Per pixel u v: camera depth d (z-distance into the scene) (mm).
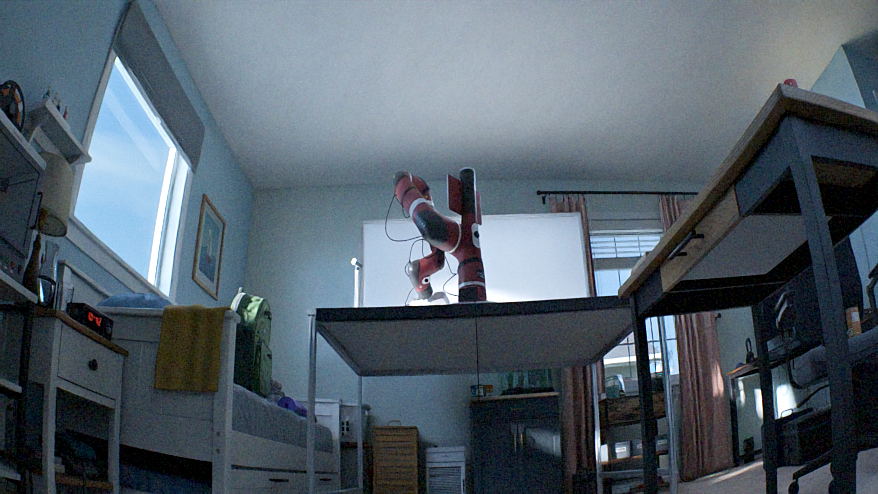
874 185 814
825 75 2870
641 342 1405
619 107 3590
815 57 2785
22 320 1082
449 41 3020
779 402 3682
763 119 703
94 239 1909
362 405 3530
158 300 1684
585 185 4514
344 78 3269
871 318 1566
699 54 3005
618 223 4393
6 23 1105
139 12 2187
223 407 1483
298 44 2947
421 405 3888
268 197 4448
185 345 1528
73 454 1166
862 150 658
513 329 2499
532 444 3446
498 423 3490
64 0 1507
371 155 4106
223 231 3682
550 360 3261
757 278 1262
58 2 1461
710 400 3775
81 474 1182
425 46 3052
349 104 3516
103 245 1991
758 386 3890
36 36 1341
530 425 3484
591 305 2144
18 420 903
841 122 665
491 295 3526
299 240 4316
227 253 3805
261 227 4353
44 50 1420
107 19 1920
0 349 1036
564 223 3689
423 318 2164
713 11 2638
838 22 2400
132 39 2152
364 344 2678
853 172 815
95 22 1811
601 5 2724
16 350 1049
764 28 2670
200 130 3168
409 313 2151
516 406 3528
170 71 2654
